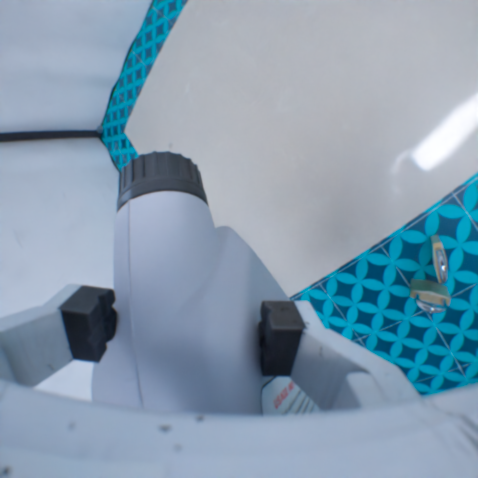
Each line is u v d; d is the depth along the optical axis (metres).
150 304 0.071
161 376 0.060
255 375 0.064
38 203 0.542
